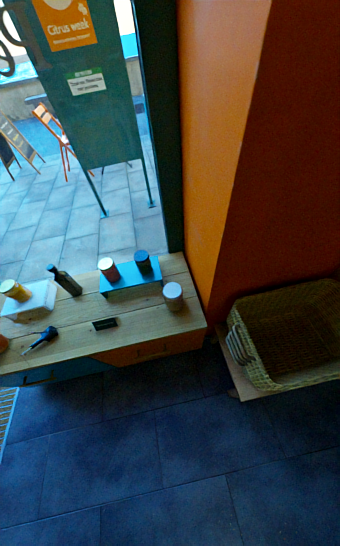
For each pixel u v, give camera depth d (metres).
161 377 1.049
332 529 0.684
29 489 0.844
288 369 0.638
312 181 0.320
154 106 0.478
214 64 0.269
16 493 0.842
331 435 0.829
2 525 0.789
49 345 0.746
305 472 0.774
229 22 0.216
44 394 1.070
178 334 0.722
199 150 0.412
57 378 0.956
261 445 0.837
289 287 0.614
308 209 0.376
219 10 0.230
